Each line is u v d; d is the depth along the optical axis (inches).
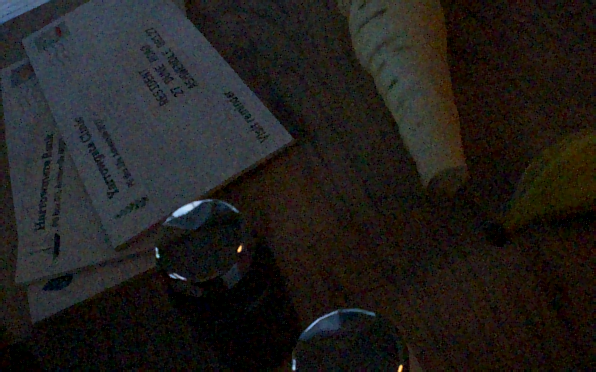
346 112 13.42
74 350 11.16
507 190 11.52
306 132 13.28
